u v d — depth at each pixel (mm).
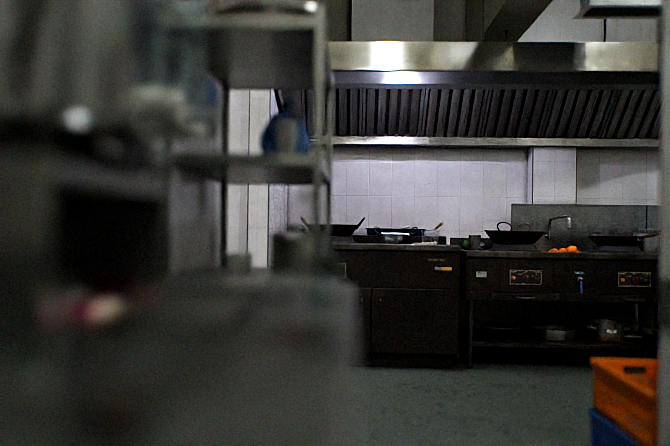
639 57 3814
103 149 783
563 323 4870
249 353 663
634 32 4515
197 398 487
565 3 4568
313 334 788
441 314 4122
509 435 2836
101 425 418
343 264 4176
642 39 4512
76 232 1026
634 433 1980
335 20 5124
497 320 5041
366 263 4170
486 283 4173
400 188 5086
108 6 828
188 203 2068
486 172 5057
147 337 750
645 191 4999
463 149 5067
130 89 874
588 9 3115
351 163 5106
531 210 4845
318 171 1658
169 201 1676
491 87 4542
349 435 404
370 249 4153
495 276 4171
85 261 1025
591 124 4780
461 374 4024
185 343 715
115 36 840
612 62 3821
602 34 4554
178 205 1951
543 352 4798
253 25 1672
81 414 441
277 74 2191
